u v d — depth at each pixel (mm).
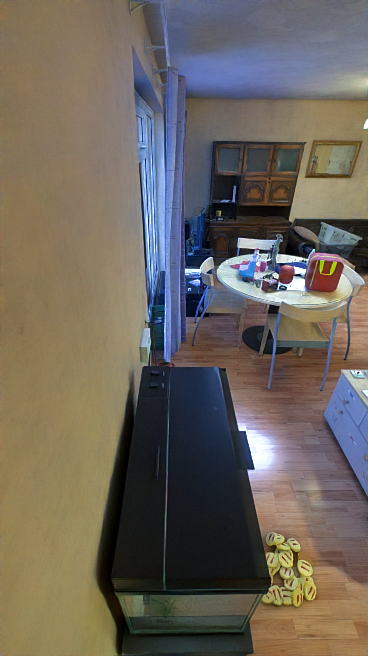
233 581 543
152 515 616
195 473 701
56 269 375
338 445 2043
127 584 547
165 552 618
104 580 634
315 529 1599
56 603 378
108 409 667
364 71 2432
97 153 568
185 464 720
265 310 3596
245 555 563
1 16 256
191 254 4030
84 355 491
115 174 737
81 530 478
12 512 275
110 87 678
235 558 559
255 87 3224
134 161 1070
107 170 651
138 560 550
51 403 361
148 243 3338
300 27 1509
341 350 2974
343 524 1622
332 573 1437
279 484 1807
